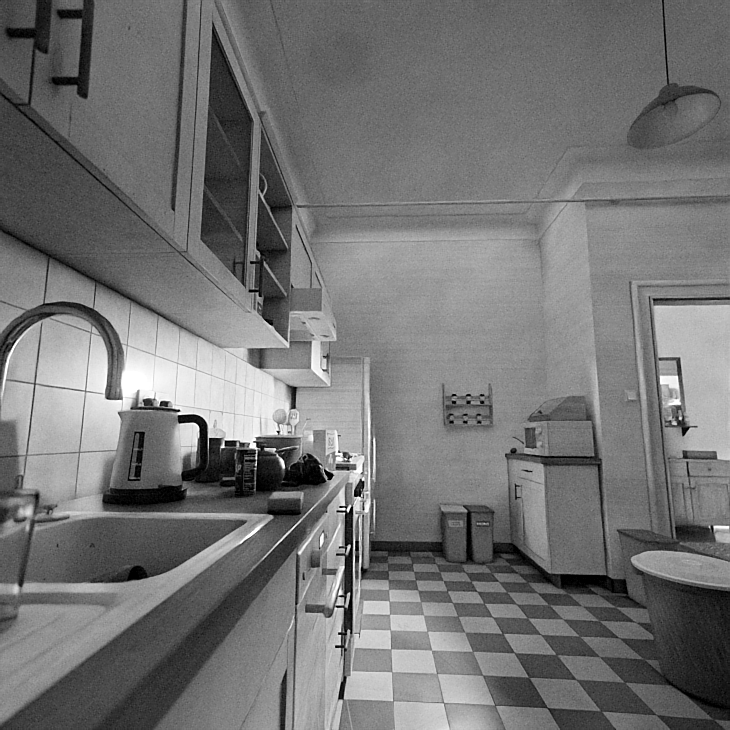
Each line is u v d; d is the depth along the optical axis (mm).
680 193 3207
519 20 2172
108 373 625
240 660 490
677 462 4533
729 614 1679
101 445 1091
